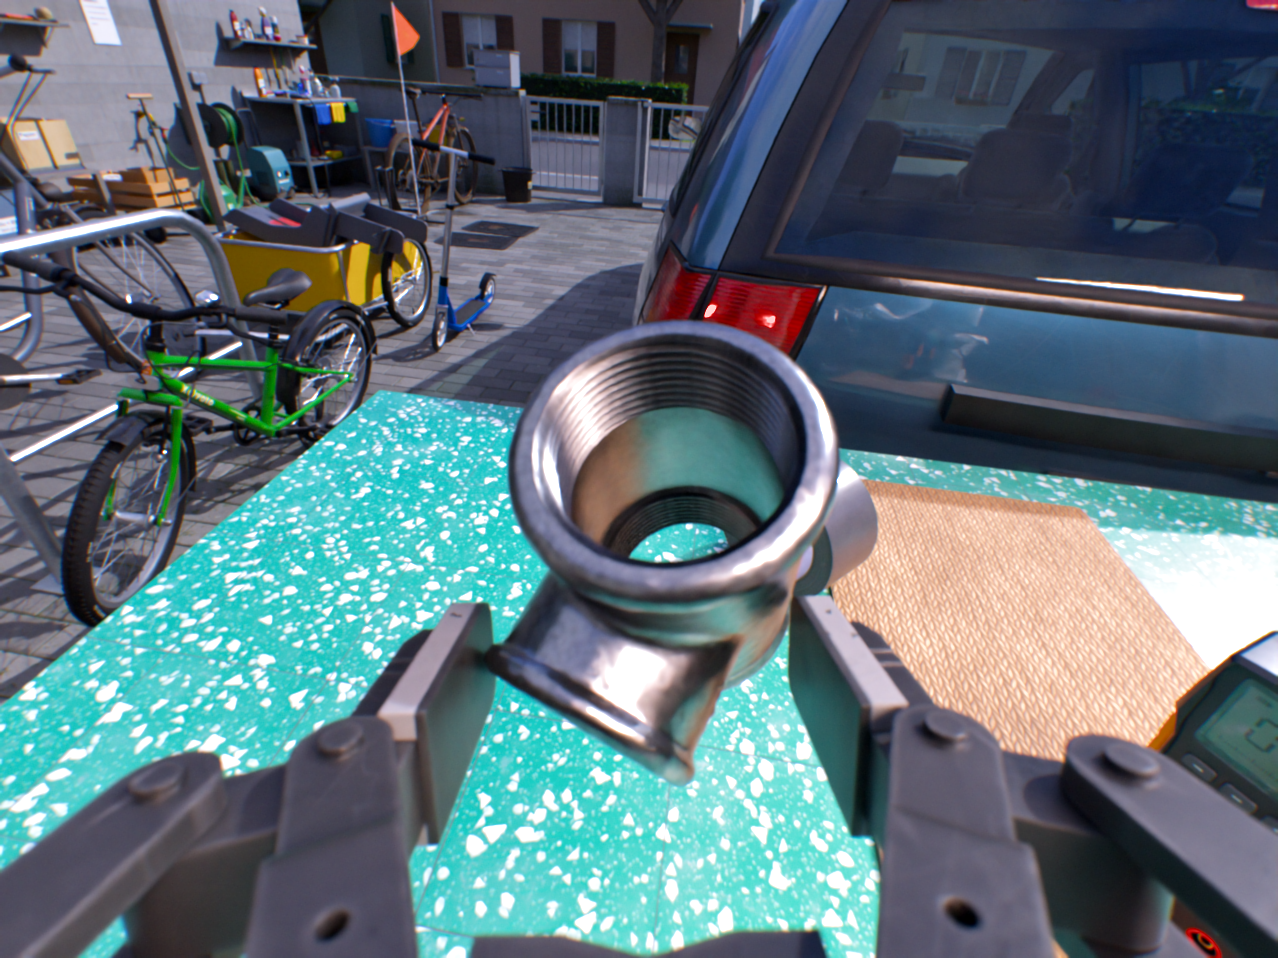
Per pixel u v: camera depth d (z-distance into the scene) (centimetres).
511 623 44.7
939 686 41.8
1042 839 6.7
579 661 9.5
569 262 452.9
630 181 658.5
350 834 5.5
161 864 6.2
